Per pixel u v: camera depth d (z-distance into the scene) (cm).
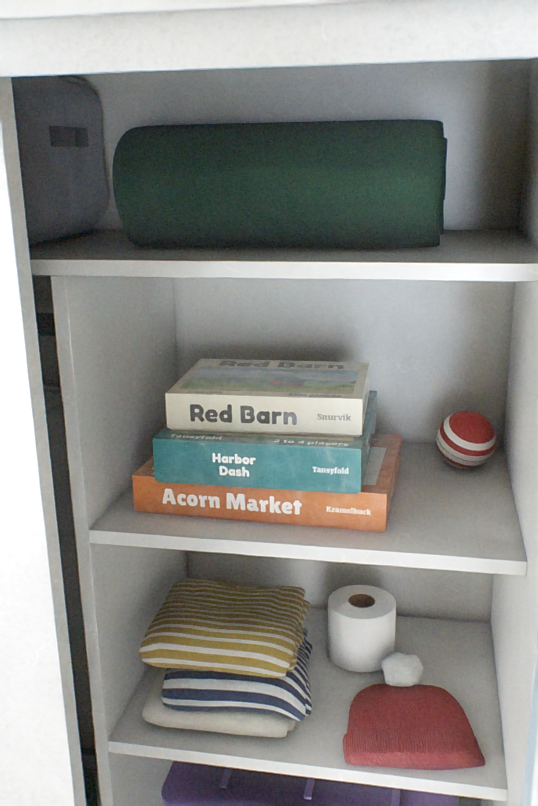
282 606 126.1
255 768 113.8
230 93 128.1
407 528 106.5
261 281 136.0
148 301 126.3
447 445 122.7
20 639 89.2
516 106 121.1
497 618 133.0
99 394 109.2
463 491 117.9
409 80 122.7
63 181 112.4
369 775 110.6
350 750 112.1
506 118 121.8
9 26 68.8
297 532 105.8
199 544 104.9
